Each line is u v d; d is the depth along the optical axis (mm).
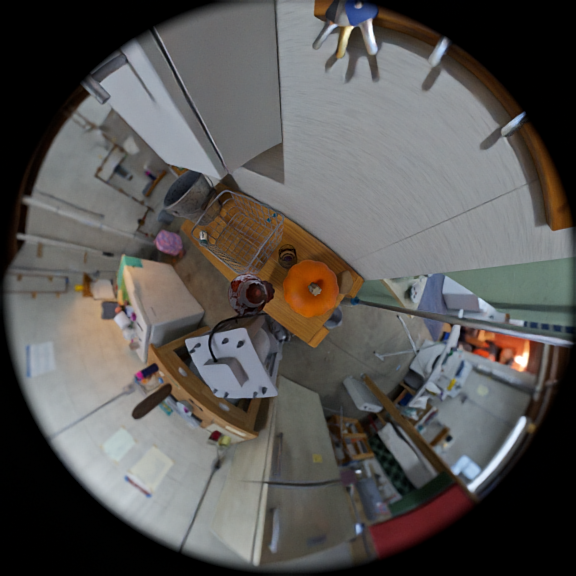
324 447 373
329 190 188
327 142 92
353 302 691
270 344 785
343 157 104
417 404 326
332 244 378
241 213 399
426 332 1256
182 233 1324
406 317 1273
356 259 347
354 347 1263
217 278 1296
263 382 428
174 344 664
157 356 421
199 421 360
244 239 399
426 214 80
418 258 146
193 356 431
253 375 430
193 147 54
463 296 726
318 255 397
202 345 434
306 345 1267
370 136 52
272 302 391
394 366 1239
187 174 222
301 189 234
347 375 1245
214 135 51
